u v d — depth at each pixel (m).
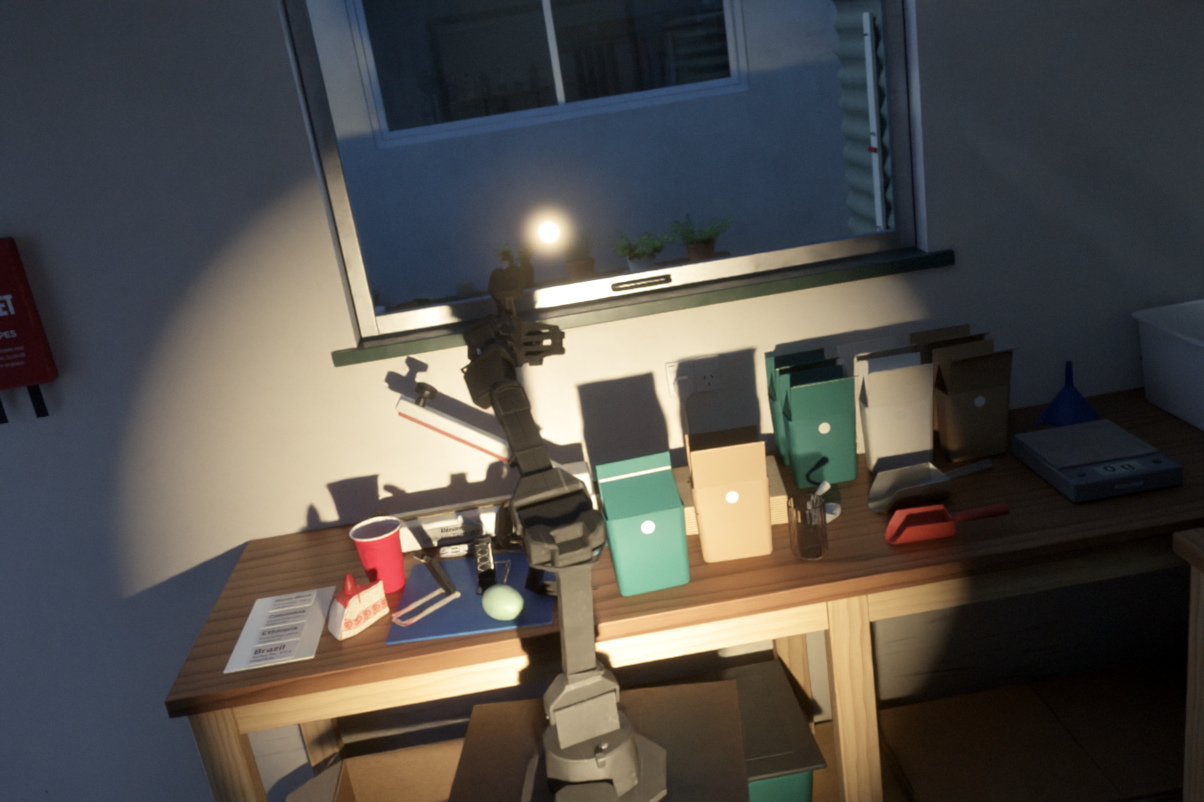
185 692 1.735
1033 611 2.517
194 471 2.229
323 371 2.187
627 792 1.473
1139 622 2.553
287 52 1.992
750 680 2.296
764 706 2.202
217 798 1.807
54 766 2.415
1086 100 2.152
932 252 2.218
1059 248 2.245
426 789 2.340
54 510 2.228
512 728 1.667
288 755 2.460
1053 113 2.155
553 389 2.242
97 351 2.134
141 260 2.086
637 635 1.760
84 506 2.231
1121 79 2.146
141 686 2.372
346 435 2.234
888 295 2.243
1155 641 2.574
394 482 2.276
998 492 1.979
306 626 1.881
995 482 2.020
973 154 2.166
